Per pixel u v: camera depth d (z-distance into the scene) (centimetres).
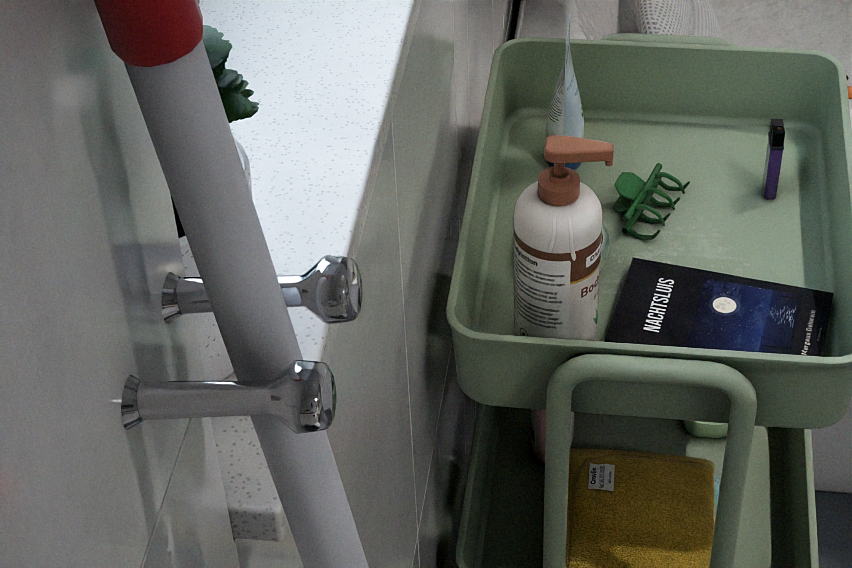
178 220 67.7
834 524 205.4
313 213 79.6
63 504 45.6
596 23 197.5
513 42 151.4
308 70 88.9
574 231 119.6
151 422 53.7
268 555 73.7
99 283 47.4
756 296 133.5
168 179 46.9
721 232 141.9
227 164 46.5
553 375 121.4
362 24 92.2
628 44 150.4
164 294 53.9
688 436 164.8
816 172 147.7
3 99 39.3
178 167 46.0
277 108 86.4
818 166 148.3
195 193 46.6
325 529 56.6
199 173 46.1
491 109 144.1
